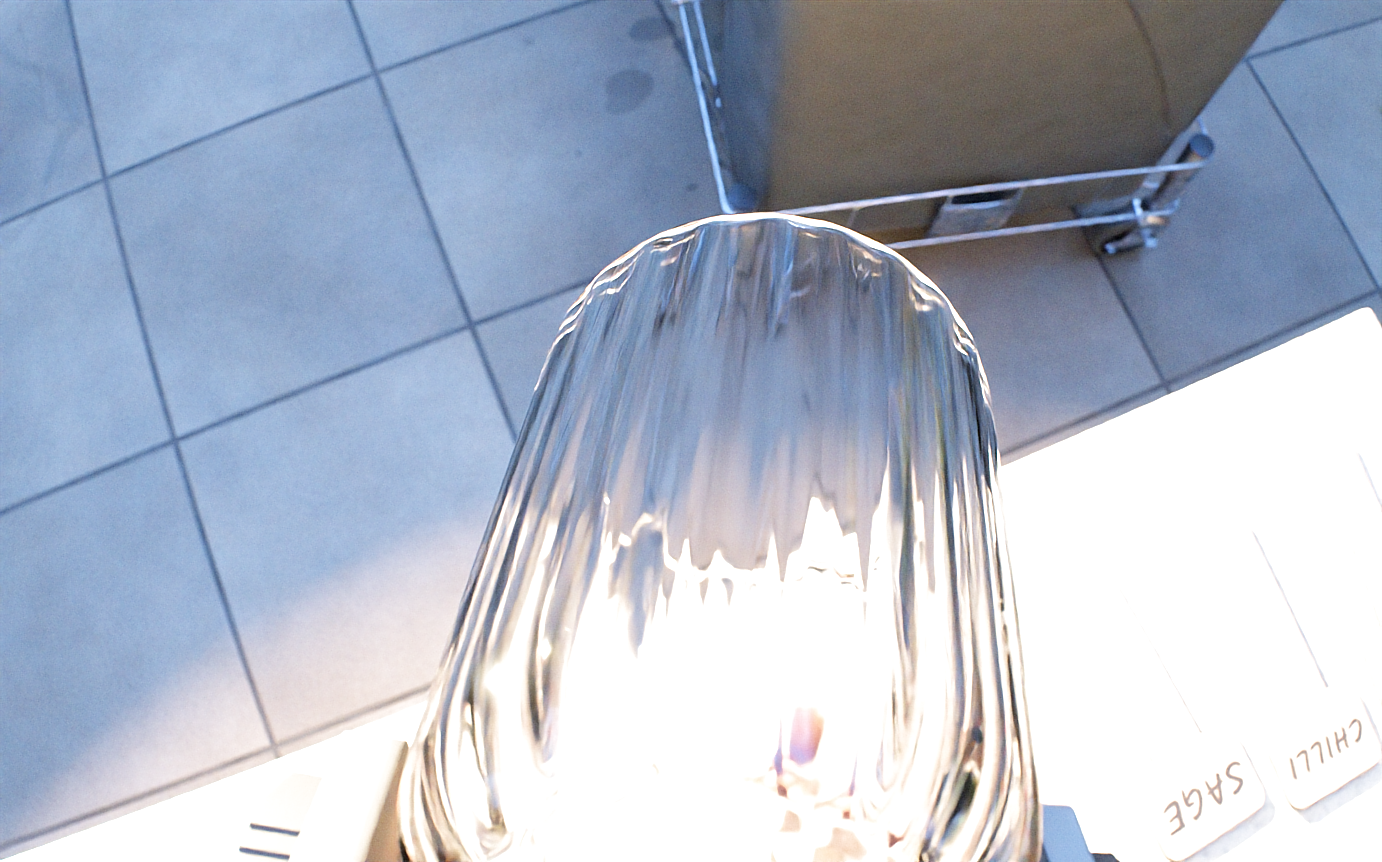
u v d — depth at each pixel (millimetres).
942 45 1062
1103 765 506
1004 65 1103
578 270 1489
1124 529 534
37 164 1493
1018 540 530
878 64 1079
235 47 1552
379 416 1427
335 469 1408
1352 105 1630
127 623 1345
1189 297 1527
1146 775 503
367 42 1561
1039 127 1220
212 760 1311
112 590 1354
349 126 1527
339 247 1481
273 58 1549
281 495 1396
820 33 1028
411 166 1515
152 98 1526
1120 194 1408
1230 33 1097
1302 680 517
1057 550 530
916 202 1333
